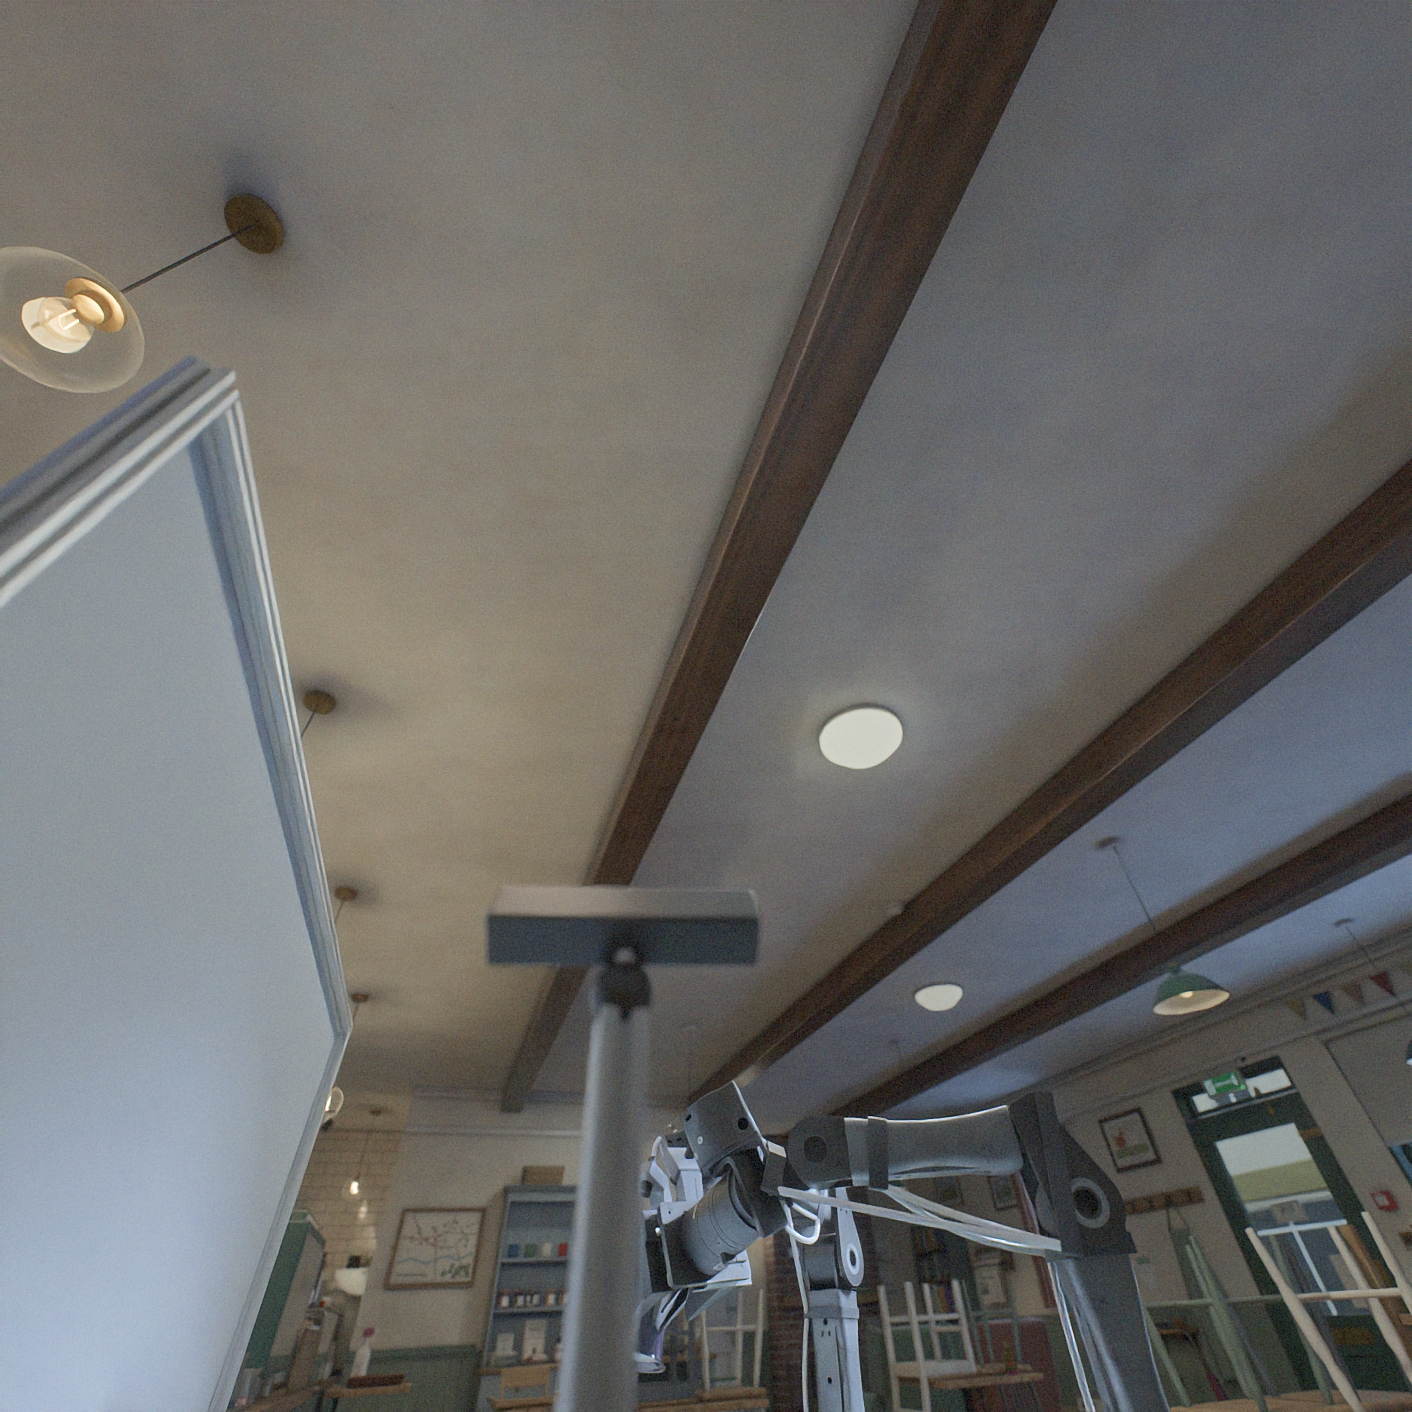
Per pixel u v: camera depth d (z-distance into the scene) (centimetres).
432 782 274.2
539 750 262.2
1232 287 152.6
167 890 52.2
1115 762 259.3
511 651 223.9
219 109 123.5
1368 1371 412.0
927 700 250.7
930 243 129.4
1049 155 133.7
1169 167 135.9
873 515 191.9
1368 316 158.4
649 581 205.4
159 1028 55.6
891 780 287.1
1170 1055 566.8
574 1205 579.0
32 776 35.5
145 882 48.8
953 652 233.1
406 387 160.7
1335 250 148.1
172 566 44.0
